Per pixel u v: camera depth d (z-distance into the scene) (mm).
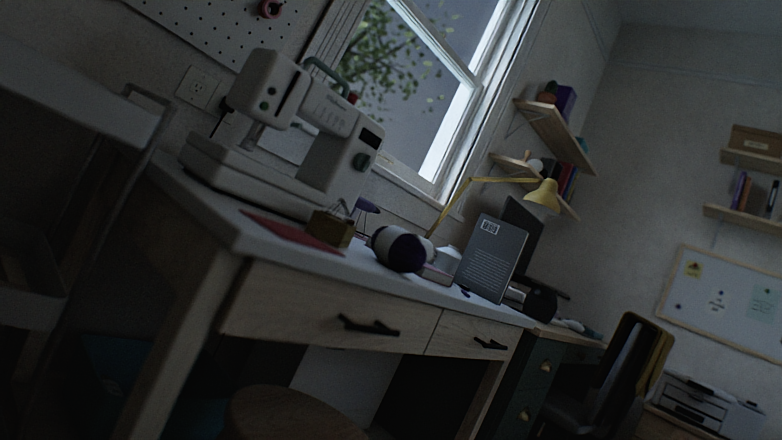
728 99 2473
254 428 681
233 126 1162
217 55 1067
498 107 2075
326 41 1292
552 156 2687
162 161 818
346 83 1017
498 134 2162
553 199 1655
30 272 754
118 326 1041
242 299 570
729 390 1924
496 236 1334
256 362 1206
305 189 901
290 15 1186
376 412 1551
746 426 1530
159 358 530
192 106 1072
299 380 1135
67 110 586
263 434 677
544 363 1467
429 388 1485
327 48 1300
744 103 2413
